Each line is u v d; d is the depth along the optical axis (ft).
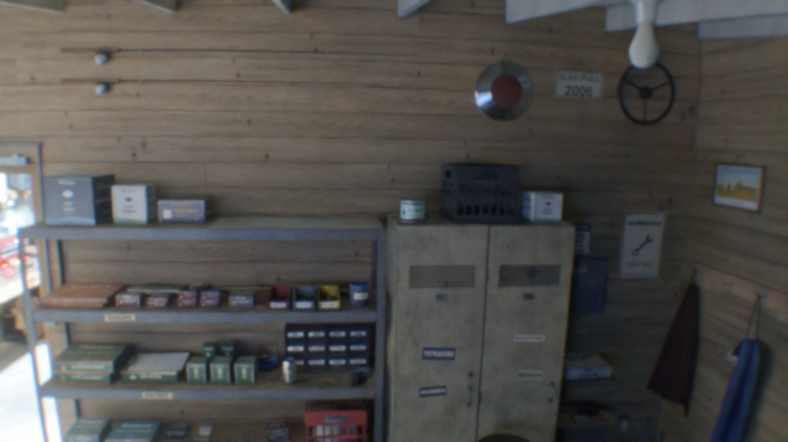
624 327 10.080
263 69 8.661
